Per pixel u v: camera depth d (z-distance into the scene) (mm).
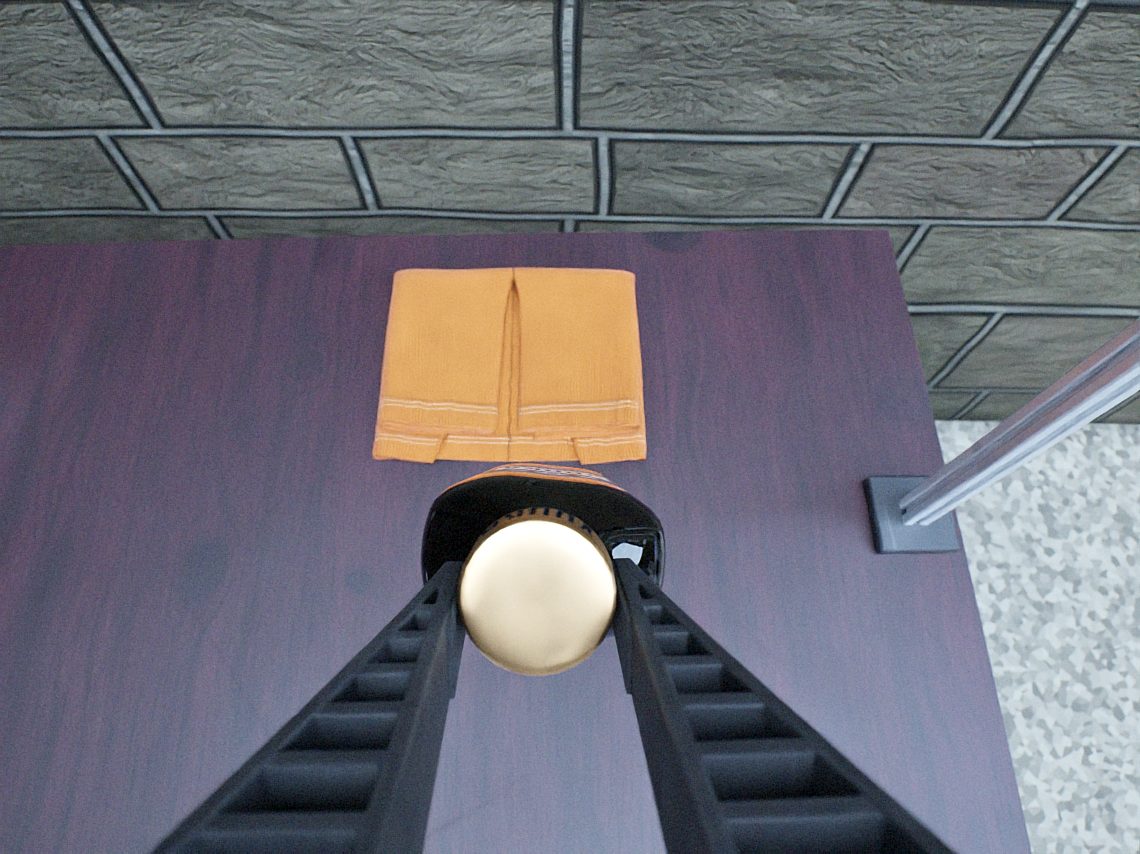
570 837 481
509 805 489
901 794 487
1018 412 409
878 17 657
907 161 817
